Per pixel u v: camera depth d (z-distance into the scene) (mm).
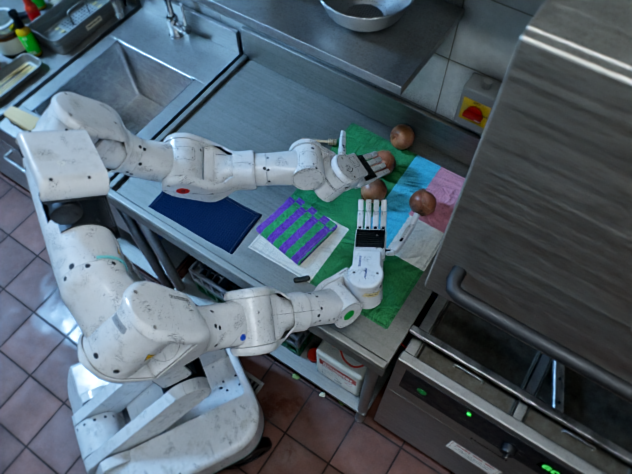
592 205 589
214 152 1238
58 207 787
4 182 2687
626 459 1212
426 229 1511
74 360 2237
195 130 1697
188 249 1508
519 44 495
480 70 1362
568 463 1213
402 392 1523
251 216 1535
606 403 1363
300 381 2187
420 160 1630
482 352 1432
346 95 1702
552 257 695
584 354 824
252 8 1253
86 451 1714
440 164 1623
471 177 670
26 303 2365
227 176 1228
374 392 1995
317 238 1482
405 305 1401
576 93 498
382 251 1341
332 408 2133
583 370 763
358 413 1972
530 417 1348
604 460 1297
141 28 1934
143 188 1590
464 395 1290
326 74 1681
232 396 1944
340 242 1493
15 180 2511
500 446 1340
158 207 1554
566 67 484
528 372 1403
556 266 704
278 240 1480
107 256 824
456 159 1631
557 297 754
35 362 2234
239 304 1011
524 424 1256
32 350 2259
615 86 470
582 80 485
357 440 2073
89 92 1911
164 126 1711
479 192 682
